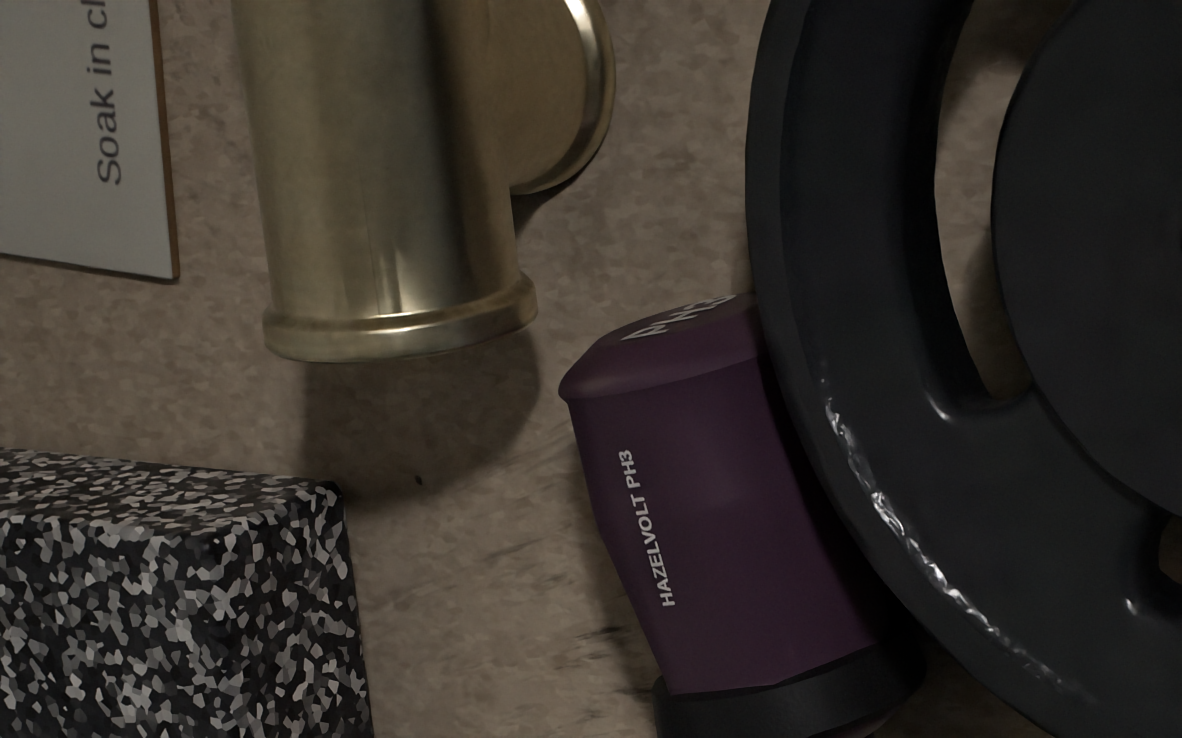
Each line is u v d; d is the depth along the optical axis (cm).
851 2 36.8
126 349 49.0
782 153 37.7
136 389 49.2
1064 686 38.2
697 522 40.4
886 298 38.1
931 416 38.3
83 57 47.3
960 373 38.6
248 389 48.1
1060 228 36.3
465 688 47.8
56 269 49.2
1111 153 35.7
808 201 37.9
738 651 41.0
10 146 48.6
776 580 40.7
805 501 40.6
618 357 40.6
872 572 41.5
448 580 47.3
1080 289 36.5
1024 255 36.7
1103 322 36.5
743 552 40.4
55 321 49.6
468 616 47.3
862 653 41.3
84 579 46.5
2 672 48.0
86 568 46.4
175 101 47.0
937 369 38.3
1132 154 35.6
